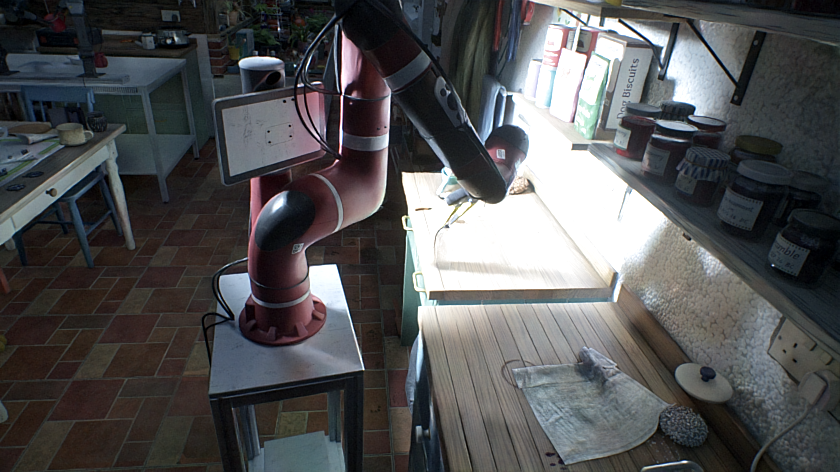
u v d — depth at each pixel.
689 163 0.772
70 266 2.831
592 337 1.170
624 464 0.868
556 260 1.473
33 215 2.069
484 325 1.184
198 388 2.104
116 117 4.235
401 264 3.078
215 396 0.998
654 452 0.894
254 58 0.933
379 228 3.465
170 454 1.820
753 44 0.875
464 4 2.584
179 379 2.144
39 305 2.509
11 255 2.885
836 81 0.730
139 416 1.958
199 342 2.351
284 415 2.011
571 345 1.140
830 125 0.740
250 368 1.060
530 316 1.226
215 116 0.859
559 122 1.292
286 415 2.011
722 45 0.961
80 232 2.722
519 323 1.199
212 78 4.659
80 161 2.313
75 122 2.662
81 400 2.007
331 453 1.699
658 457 0.885
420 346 1.234
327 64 5.412
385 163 1.111
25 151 2.196
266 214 0.987
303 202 0.974
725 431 0.913
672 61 1.115
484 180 0.945
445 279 1.347
